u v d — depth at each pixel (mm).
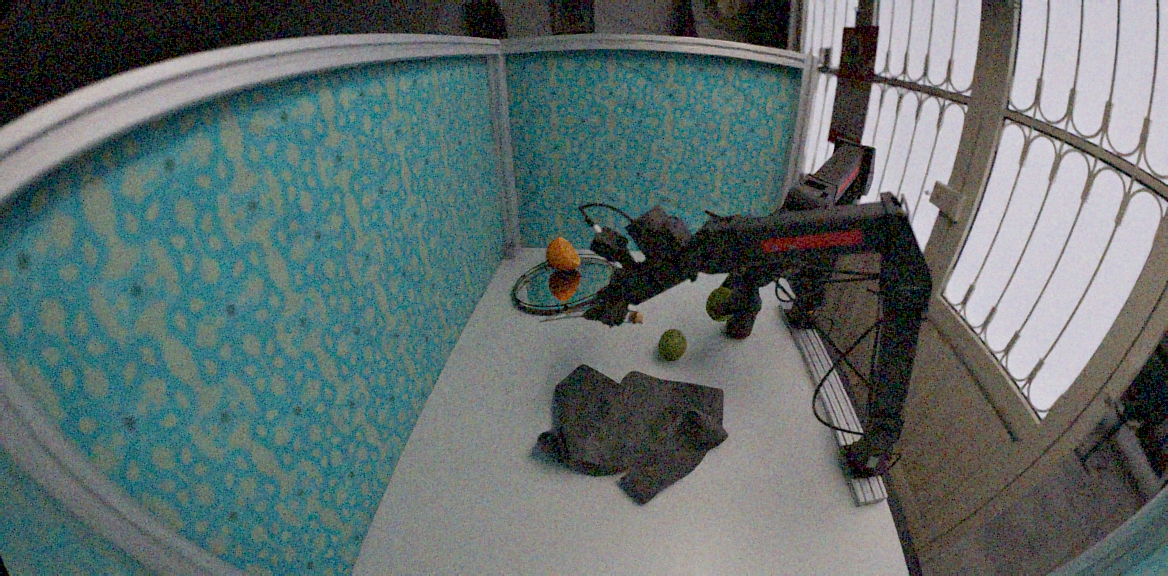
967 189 862
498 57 816
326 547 341
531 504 508
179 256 190
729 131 915
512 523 480
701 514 489
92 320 104
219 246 235
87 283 99
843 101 1593
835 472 519
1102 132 291
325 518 354
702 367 749
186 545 132
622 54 828
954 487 810
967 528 677
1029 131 552
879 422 427
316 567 311
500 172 1002
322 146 362
